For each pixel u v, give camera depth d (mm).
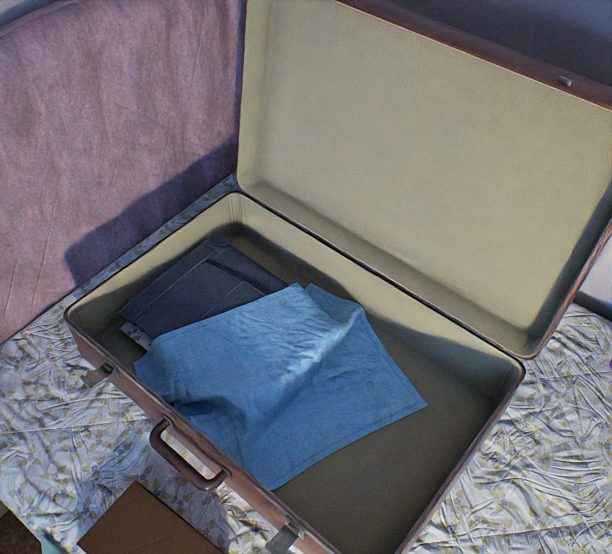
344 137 1035
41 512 906
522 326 981
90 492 920
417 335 1068
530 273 929
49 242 1066
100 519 871
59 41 899
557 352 1093
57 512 902
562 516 906
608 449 973
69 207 1068
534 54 976
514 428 996
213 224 1186
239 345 1011
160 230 1275
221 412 965
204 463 933
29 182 973
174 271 1109
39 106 929
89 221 1125
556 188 843
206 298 1075
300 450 955
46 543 884
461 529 890
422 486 923
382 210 1055
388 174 1012
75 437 976
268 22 1018
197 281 1097
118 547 847
